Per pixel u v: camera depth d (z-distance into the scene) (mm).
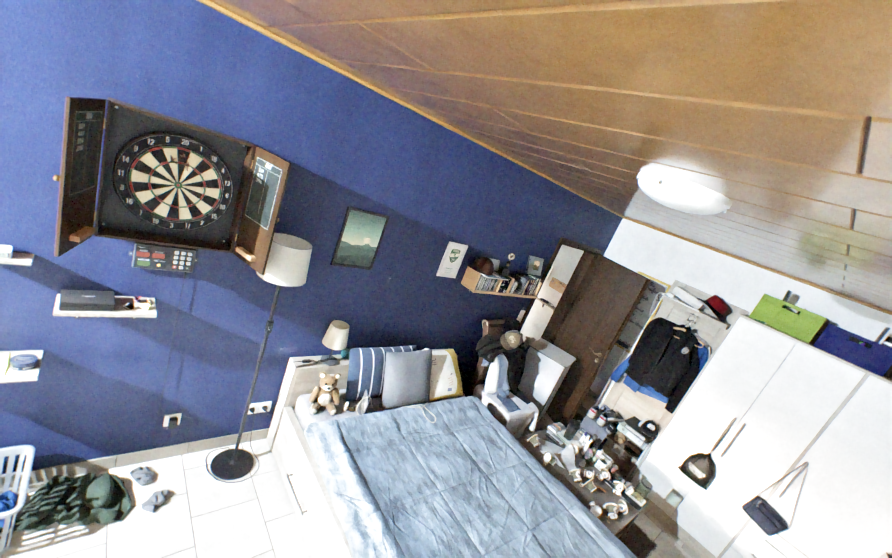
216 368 2266
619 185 2056
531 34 653
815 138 612
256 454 2581
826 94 482
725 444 3197
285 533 2178
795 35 401
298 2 1037
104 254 1697
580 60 678
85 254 1657
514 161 2934
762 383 3054
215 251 1969
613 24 520
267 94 1795
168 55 1531
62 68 1379
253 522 2168
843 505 2683
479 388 3561
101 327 1817
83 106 1271
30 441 1854
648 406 4127
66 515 1837
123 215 1666
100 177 1499
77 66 1398
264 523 2185
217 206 1837
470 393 3669
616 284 4100
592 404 4604
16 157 1409
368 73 1730
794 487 2872
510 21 636
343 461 2074
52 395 1822
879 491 2569
